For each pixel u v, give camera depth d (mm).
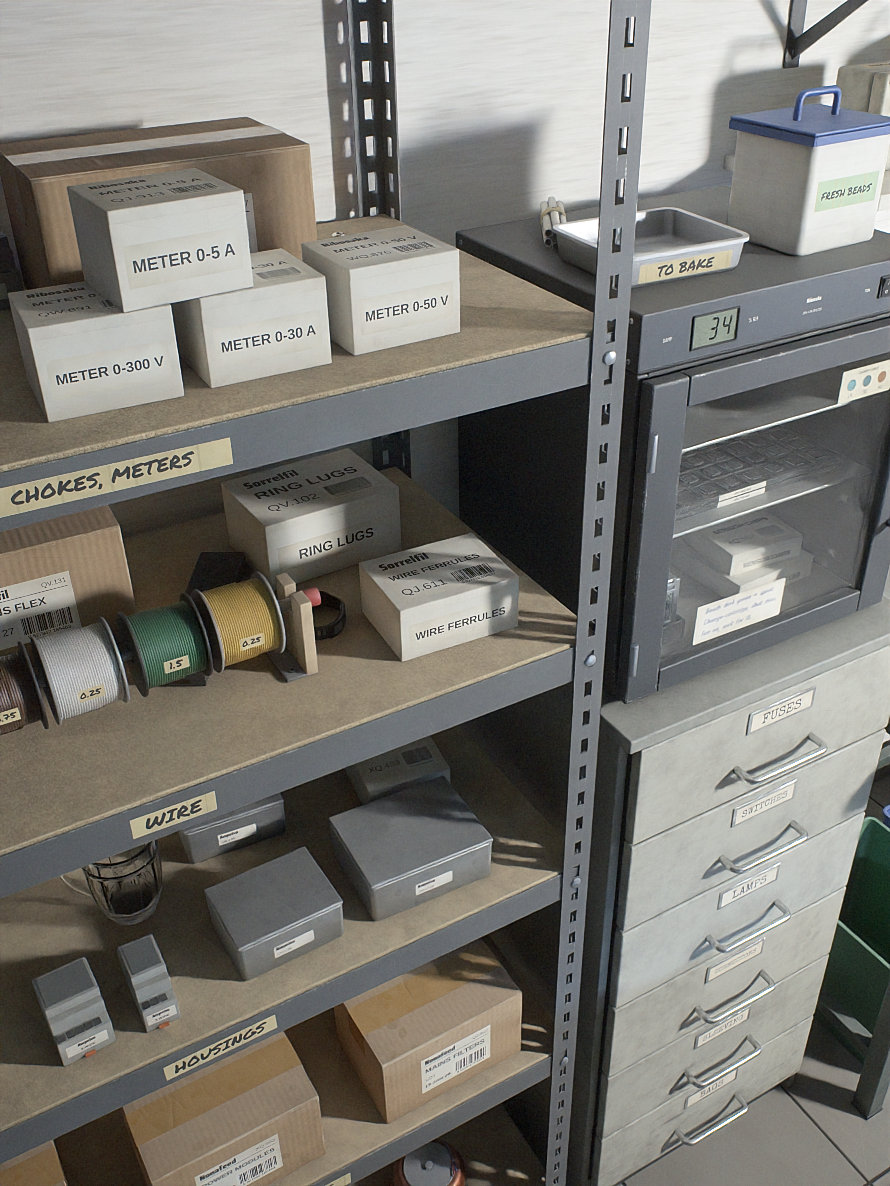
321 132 1219
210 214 786
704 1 1382
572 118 1366
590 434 984
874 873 2110
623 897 1342
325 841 1326
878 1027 1768
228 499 1234
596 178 1424
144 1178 1331
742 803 1367
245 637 1005
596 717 1175
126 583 1093
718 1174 1789
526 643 1109
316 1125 1314
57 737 1000
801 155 1109
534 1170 1698
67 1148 1364
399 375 863
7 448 764
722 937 1503
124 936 1211
